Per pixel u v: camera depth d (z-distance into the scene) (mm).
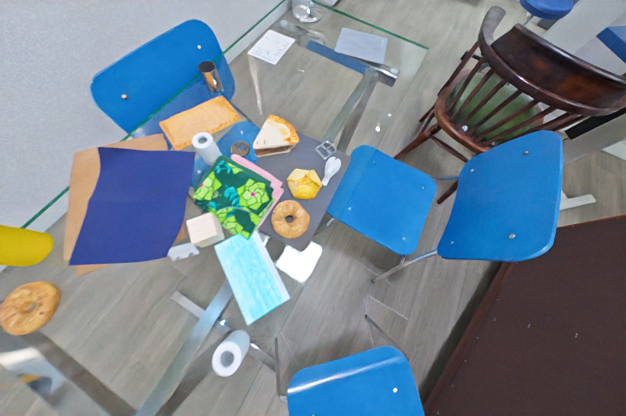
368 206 815
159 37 545
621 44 866
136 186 466
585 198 1347
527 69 663
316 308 1070
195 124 517
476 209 594
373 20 2028
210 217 407
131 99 551
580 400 535
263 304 400
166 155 500
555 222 415
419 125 1570
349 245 1201
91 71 979
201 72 535
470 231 563
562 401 558
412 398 593
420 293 1129
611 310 616
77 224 429
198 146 437
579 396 541
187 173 491
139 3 1011
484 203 582
